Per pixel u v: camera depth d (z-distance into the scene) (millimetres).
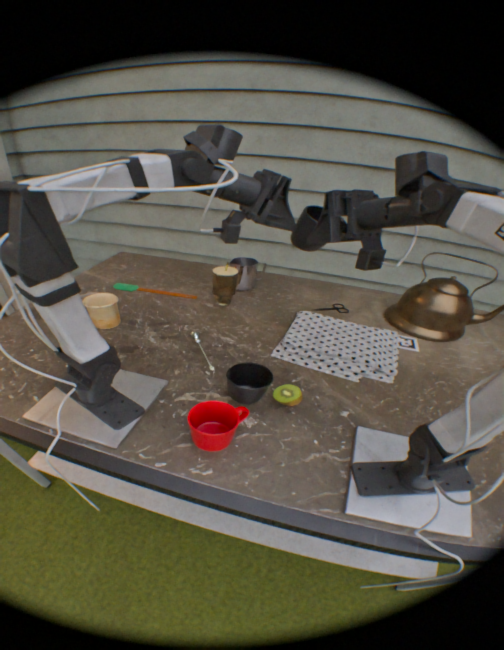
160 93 968
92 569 1029
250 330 861
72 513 1201
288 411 635
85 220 1493
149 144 1119
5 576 969
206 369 730
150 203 1326
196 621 896
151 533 1153
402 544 426
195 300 985
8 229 353
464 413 374
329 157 978
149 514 1215
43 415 596
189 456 548
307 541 956
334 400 662
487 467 527
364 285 1303
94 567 1036
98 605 923
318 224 540
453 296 781
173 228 1371
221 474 521
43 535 1119
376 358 736
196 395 664
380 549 440
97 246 1590
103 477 1126
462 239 1030
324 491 499
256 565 1064
